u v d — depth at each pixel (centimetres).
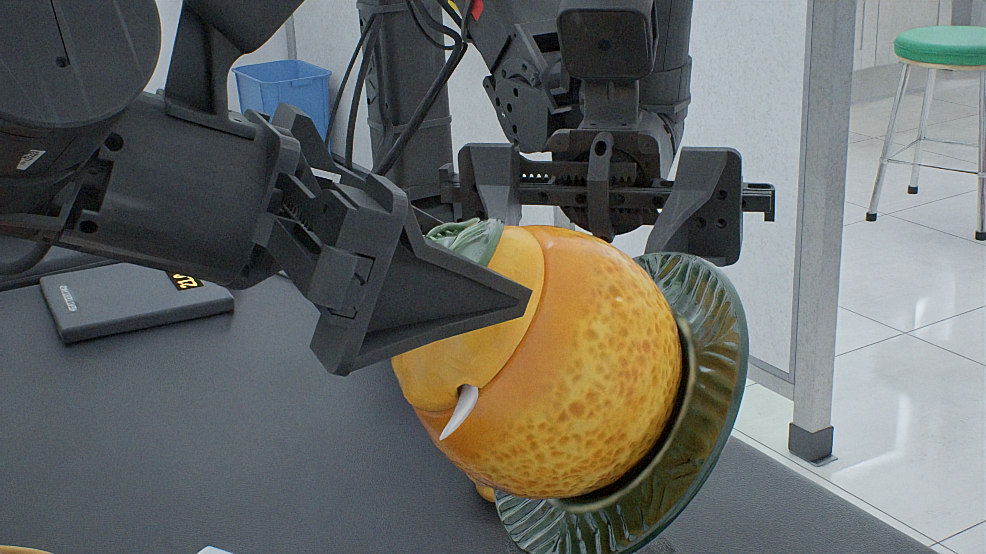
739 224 62.3
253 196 41.3
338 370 39.2
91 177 39.9
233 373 101.0
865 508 211.1
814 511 78.4
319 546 77.2
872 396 249.6
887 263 318.2
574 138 65.5
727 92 224.2
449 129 97.4
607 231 65.0
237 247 41.6
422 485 83.4
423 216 51.0
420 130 96.0
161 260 41.5
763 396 251.5
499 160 63.4
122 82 33.7
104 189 39.6
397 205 38.2
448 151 97.7
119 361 104.2
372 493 82.8
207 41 41.1
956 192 370.7
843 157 208.1
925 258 320.5
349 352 39.0
